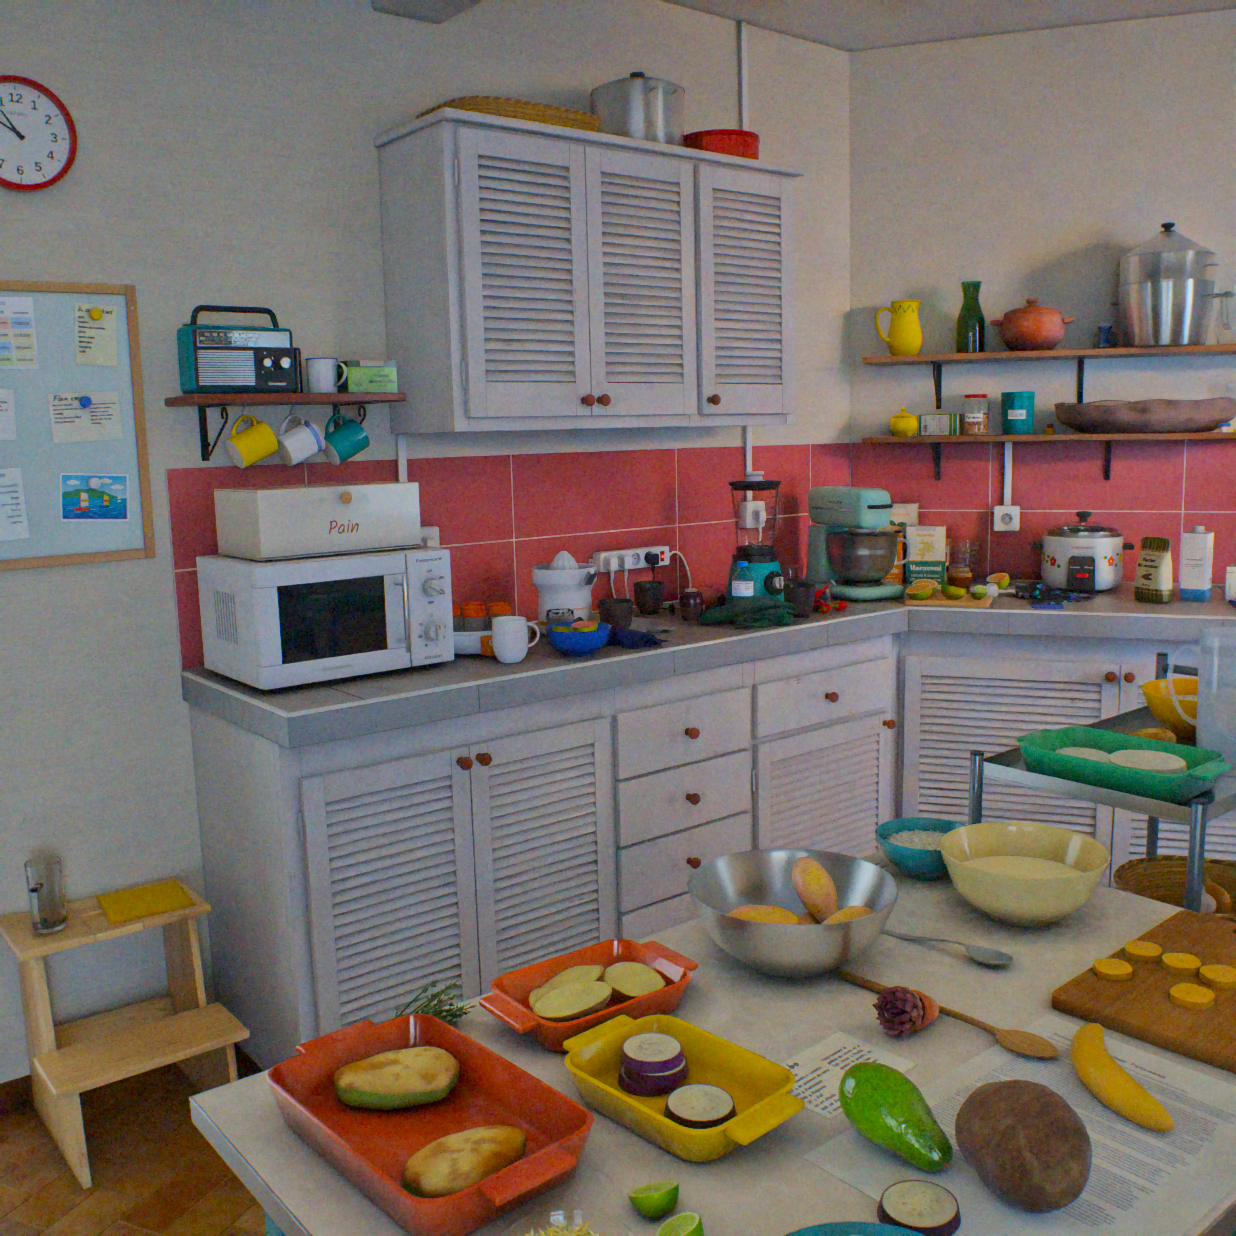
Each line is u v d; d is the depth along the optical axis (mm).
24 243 2464
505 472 3266
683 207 3137
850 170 4001
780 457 3926
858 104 3957
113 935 2490
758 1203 1056
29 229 2467
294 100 2792
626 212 3026
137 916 2549
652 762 3004
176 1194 2327
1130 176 3696
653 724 2992
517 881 2781
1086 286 3794
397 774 2549
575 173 2912
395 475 3059
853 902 1612
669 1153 1135
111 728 2689
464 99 2755
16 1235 2198
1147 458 3799
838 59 3915
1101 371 3817
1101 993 1390
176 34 2605
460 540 3200
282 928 2498
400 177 2866
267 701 2427
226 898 2750
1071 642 3411
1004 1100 1038
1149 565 3433
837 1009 1413
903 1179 1082
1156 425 3621
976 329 3936
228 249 2736
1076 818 3465
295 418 2739
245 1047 2780
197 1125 1240
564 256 2923
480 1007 1442
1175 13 3560
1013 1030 1328
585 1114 1112
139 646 2709
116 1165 2426
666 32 3458
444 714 2535
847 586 3656
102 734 2677
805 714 3344
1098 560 3620
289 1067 1216
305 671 2519
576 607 3080
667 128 3124
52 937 2453
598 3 3298
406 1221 1011
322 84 2830
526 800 2782
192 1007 2667
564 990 1371
